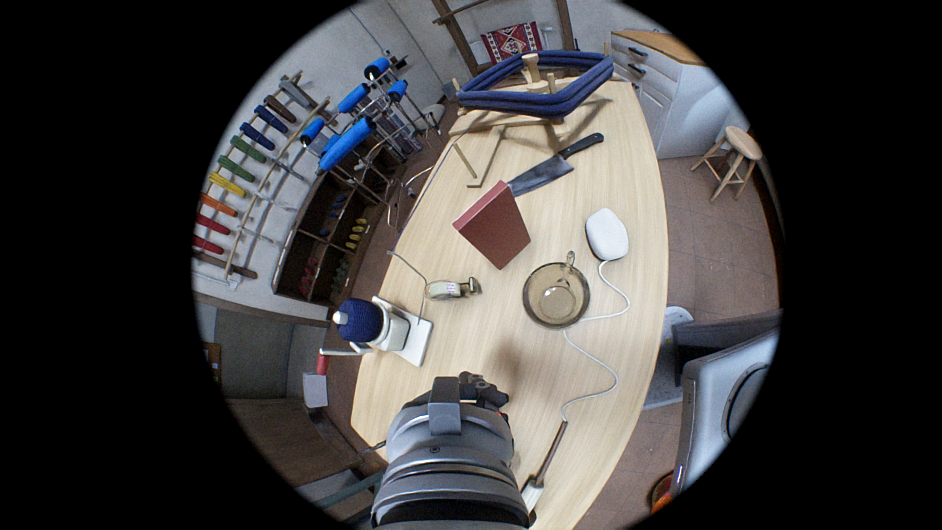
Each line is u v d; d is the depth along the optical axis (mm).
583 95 273
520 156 440
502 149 471
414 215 508
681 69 389
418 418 74
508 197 233
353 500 702
